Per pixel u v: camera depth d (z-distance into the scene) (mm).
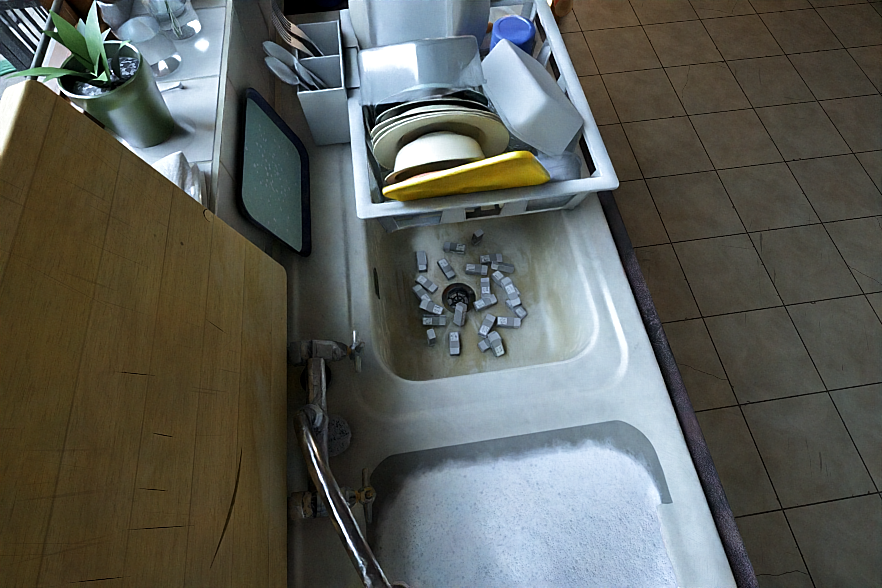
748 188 1885
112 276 329
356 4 763
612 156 1961
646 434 593
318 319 657
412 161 599
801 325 1626
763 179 1904
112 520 287
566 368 631
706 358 1576
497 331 815
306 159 777
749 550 1329
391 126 610
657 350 660
